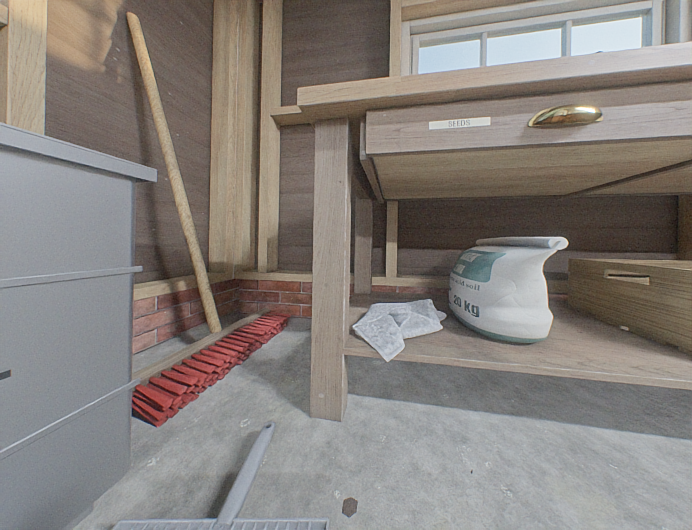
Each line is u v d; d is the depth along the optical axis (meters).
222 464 0.332
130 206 0.290
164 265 0.815
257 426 0.400
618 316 0.523
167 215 0.821
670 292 0.425
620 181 0.542
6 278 0.198
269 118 0.999
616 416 0.432
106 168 0.257
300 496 0.291
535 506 0.283
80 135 0.592
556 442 0.374
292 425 0.403
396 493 0.296
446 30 0.963
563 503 0.286
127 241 0.287
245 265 1.044
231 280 1.015
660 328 0.440
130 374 0.294
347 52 1.042
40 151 0.209
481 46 0.948
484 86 0.326
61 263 0.231
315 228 0.421
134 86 0.707
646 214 0.836
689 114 0.304
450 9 0.907
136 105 0.718
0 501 0.197
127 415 0.291
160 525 0.237
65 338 0.235
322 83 1.057
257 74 1.107
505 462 0.339
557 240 0.379
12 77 0.431
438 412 0.437
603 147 0.359
